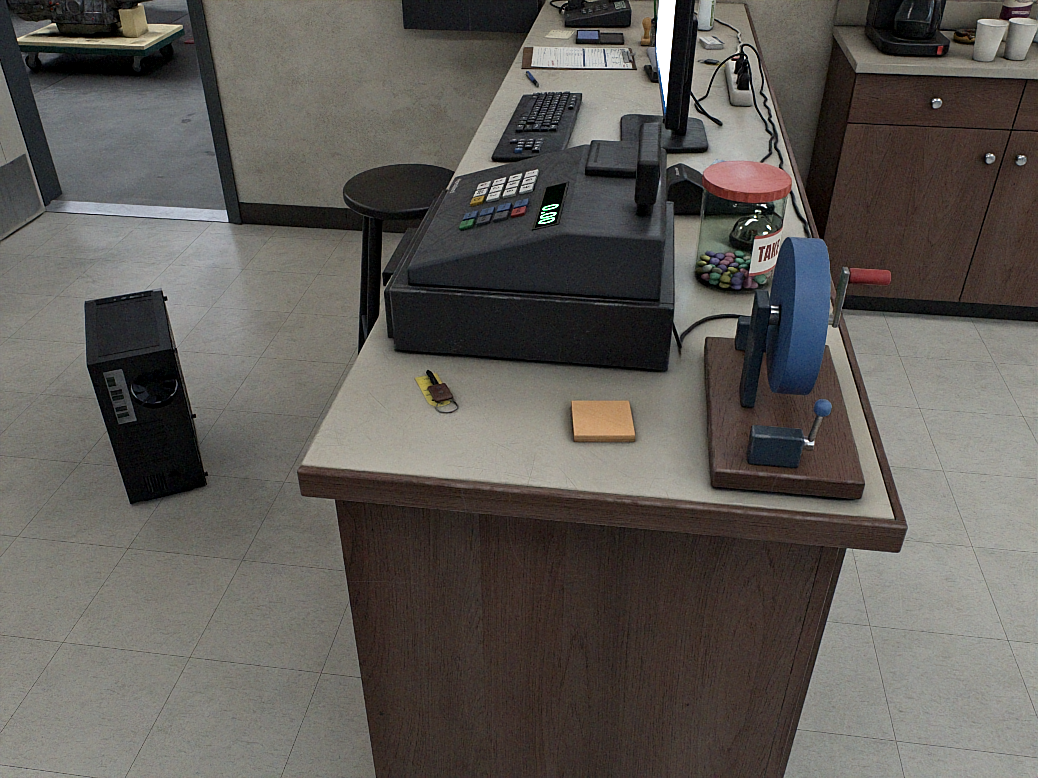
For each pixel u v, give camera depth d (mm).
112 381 2271
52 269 3630
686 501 1052
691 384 1249
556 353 1276
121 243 3825
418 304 1263
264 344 3161
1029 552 2326
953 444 2694
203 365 3051
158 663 2043
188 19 7153
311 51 3526
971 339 3183
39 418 2806
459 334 1281
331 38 3488
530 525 1137
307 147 3749
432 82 3527
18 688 1988
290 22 3476
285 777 1813
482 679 1317
